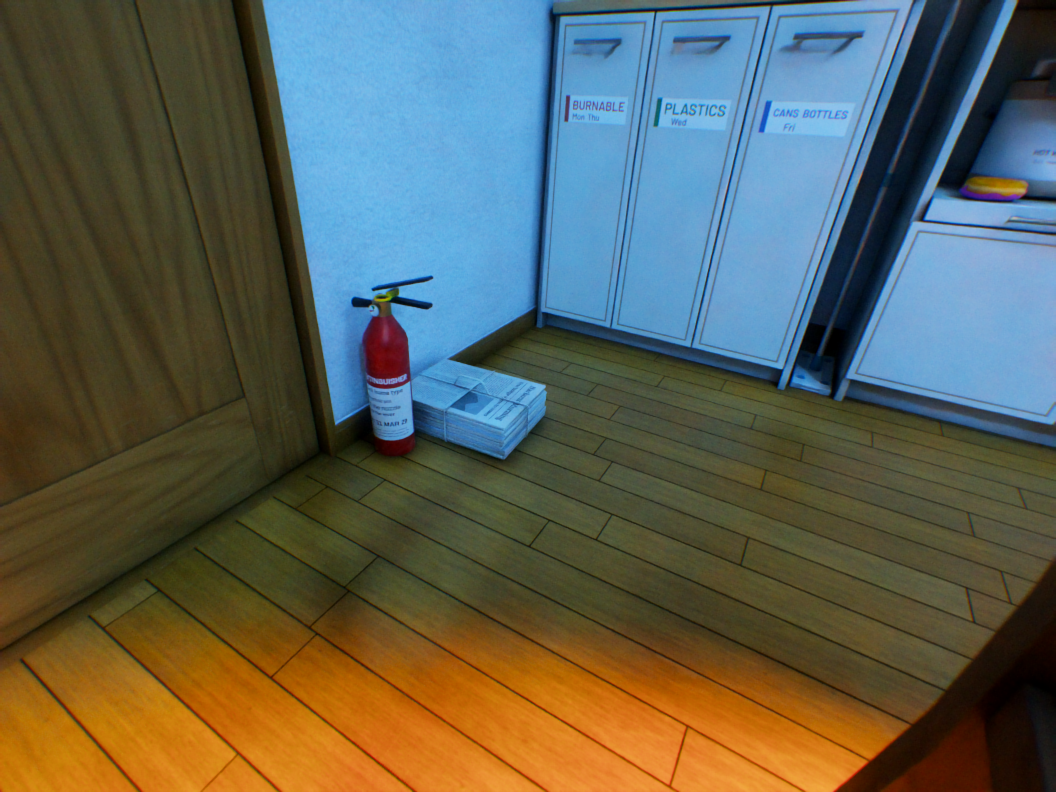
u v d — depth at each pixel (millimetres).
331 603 758
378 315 923
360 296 1009
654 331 1477
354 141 887
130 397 717
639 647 711
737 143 1174
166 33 627
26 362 608
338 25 798
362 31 837
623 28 1192
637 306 1471
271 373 902
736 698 653
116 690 639
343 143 870
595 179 1376
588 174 1380
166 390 757
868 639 733
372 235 988
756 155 1164
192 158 691
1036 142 1035
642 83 1220
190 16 643
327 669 670
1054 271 1013
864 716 639
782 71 1077
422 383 1179
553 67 1327
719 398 1328
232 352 830
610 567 834
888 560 863
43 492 659
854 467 1088
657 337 1480
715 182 1231
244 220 778
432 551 852
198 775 563
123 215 647
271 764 573
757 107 1125
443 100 1043
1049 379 1087
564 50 1277
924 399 1270
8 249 567
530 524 913
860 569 844
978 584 826
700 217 1282
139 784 555
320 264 904
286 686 649
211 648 690
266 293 847
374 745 593
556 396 1310
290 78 758
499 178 1296
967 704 305
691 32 1129
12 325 588
